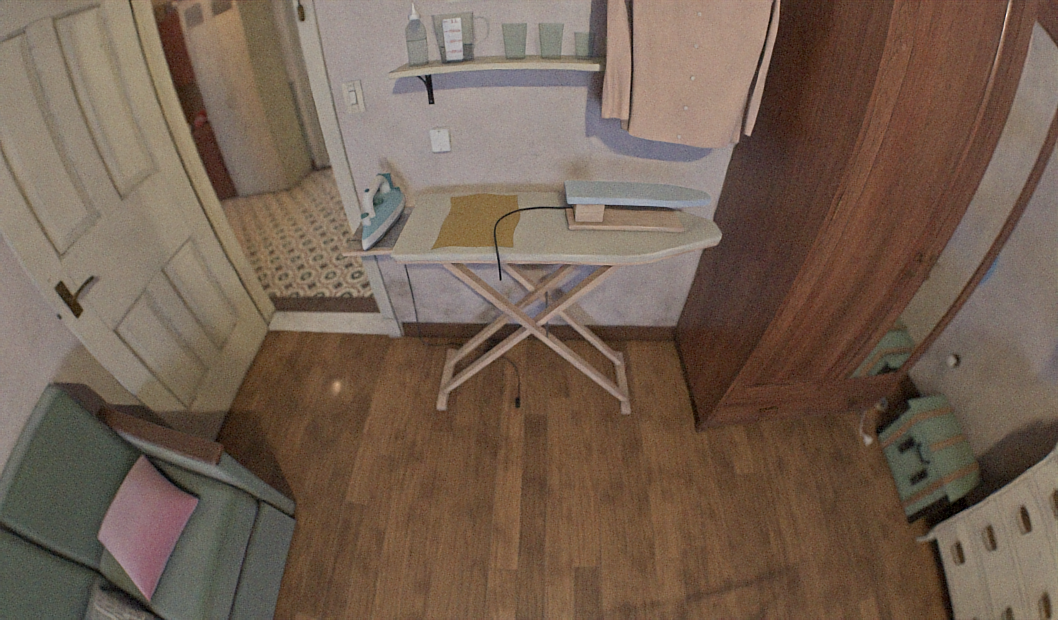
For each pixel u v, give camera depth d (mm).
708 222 1097
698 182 1247
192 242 1338
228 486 920
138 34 767
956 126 442
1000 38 238
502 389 1692
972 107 391
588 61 886
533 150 1215
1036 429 549
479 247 1010
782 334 996
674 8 656
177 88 2783
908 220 656
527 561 1165
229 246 1640
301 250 2540
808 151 729
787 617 884
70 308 702
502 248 1004
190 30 2021
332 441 1498
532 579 1117
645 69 778
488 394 1674
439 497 1340
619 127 1133
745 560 1079
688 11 666
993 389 842
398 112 1122
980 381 932
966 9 246
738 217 1141
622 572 1115
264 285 2273
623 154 1202
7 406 474
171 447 829
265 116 2760
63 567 462
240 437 1478
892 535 977
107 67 667
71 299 686
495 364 1791
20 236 479
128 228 952
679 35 703
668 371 1726
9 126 350
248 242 2691
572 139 1178
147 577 596
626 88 821
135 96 844
